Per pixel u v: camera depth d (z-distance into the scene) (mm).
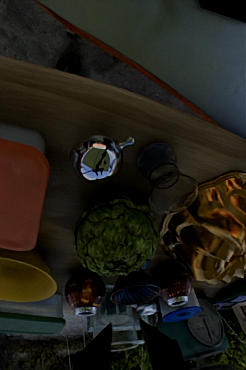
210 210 303
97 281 412
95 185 293
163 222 355
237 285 617
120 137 251
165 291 414
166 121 243
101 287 410
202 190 314
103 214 248
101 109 225
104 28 258
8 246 245
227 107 355
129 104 225
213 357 3297
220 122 375
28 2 658
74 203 310
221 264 303
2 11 664
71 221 334
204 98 341
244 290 593
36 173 182
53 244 368
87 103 219
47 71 191
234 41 282
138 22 257
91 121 233
